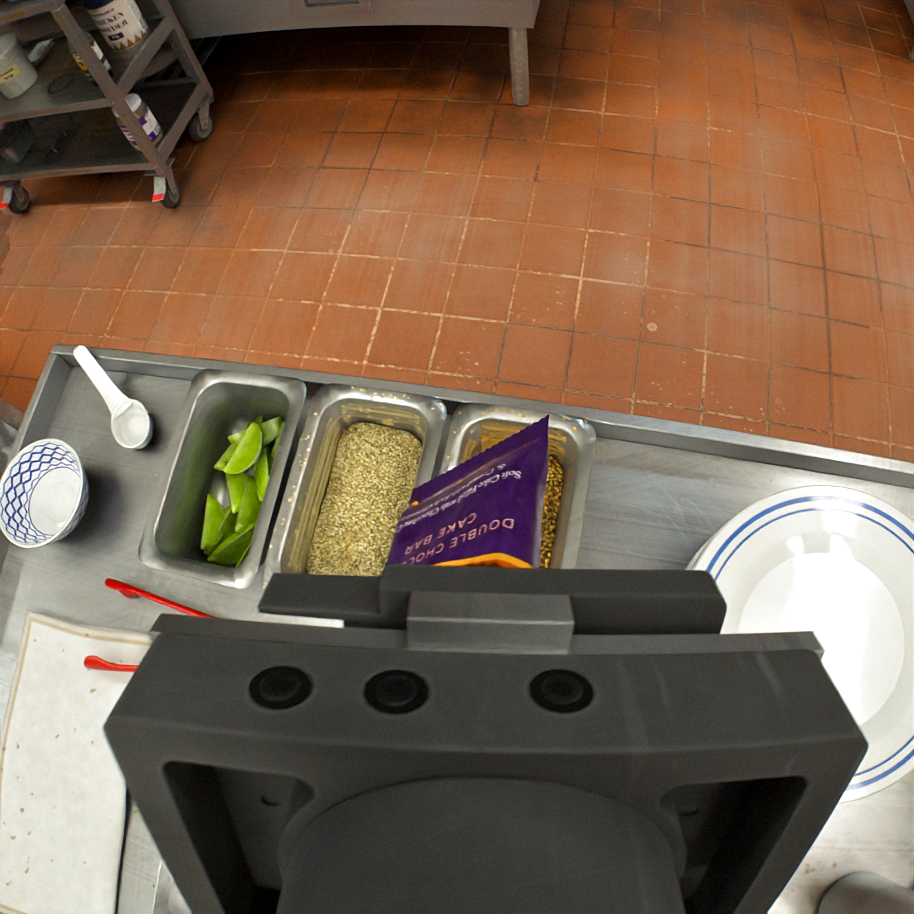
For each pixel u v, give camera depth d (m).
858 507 0.444
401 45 1.989
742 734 0.075
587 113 1.789
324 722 0.077
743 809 0.096
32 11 1.140
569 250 1.626
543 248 1.636
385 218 1.724
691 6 1.945
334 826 0.075
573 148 1.744
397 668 0.087
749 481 0.530
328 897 0.065
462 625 0.090
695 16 1.923
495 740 0.075
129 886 0.468
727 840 0.100
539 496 0.247
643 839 0.073
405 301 1.626
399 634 0.094
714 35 1.880
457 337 1.576
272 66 2.031
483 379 1.534
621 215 1.649
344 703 0.080
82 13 1.578
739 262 1.568
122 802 0.485
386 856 0.066
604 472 0.546
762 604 0.444
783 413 1.425
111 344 1.698
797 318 1.500
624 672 0.086
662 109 1.771
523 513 0.233
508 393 1.513
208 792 0.094
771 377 1.457
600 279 1.590
